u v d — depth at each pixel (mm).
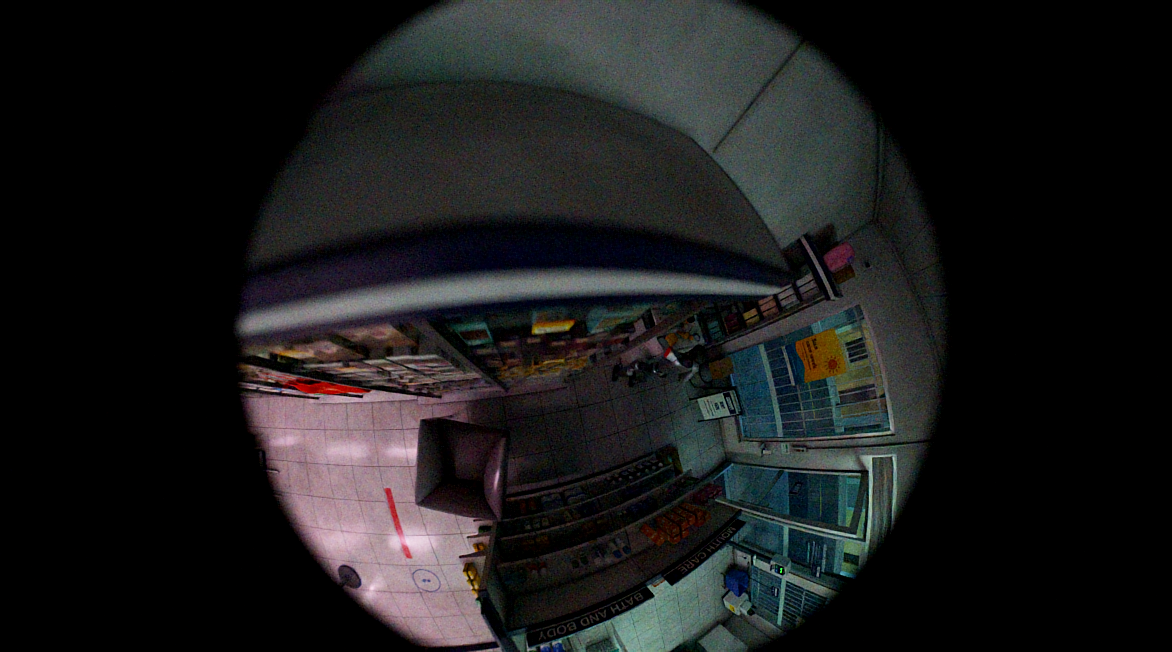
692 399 2697
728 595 1518
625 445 2237
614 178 164
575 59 221
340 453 1045
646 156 218
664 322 665
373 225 78
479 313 180
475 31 122
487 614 357
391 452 1339
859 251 920
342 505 826
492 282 137
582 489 1780
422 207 93
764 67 185
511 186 121
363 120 97
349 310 99
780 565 1057
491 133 142
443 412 1724
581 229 124
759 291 302
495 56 179
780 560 1122
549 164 144
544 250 123
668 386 2700
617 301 229
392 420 1464
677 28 152
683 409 2656
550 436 2023
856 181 449
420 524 1160
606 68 247
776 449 1825
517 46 173
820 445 1293
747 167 525
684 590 1562
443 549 1131
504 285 145
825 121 257
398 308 125
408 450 1430
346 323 114
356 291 90
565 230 119
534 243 114
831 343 1316
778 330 1911
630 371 2142
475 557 693
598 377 2430
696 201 210
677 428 2526
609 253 141
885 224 586
